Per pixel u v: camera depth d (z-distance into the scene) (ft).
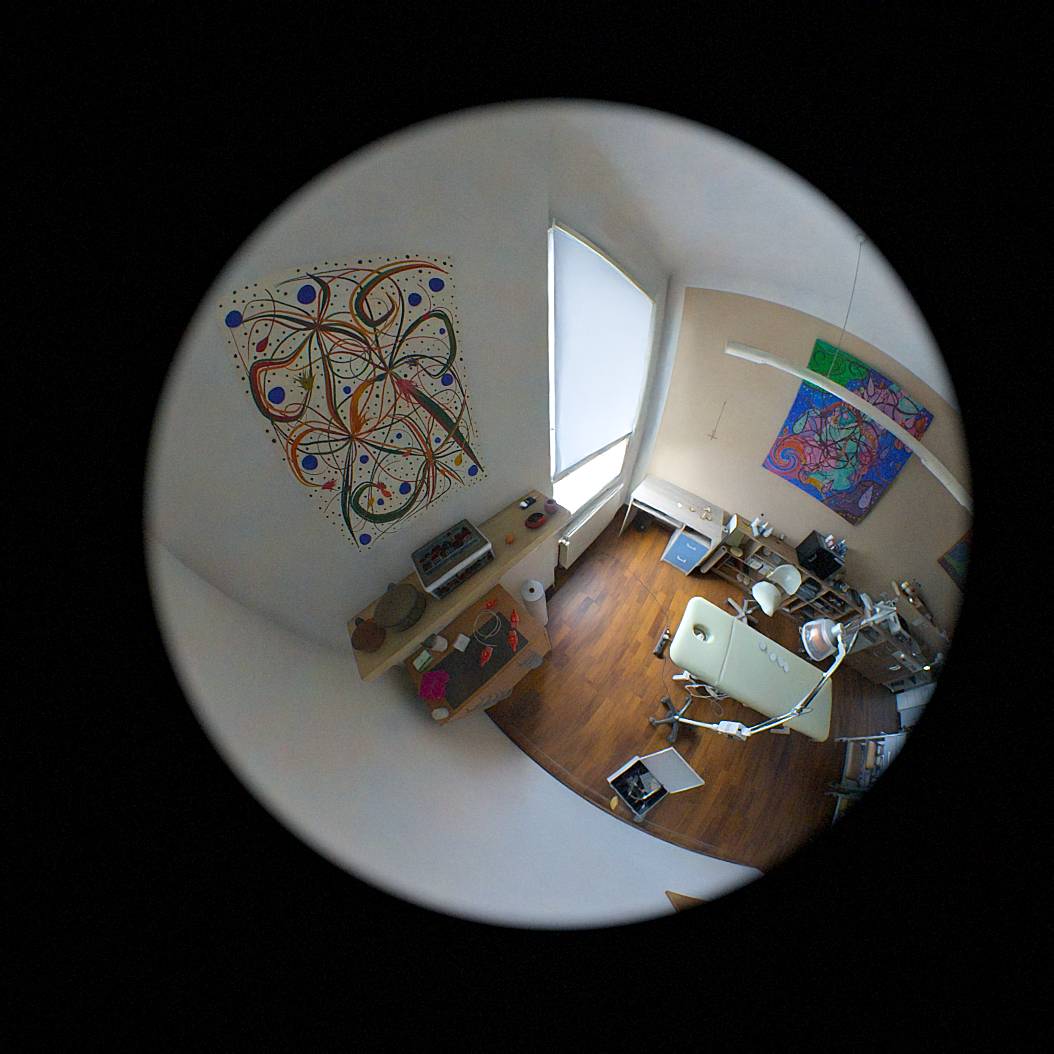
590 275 1.760
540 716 3.675
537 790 1.627
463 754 1.617
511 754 2.437
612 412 4.440
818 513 3.331
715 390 4.419
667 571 7.076
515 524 2.763
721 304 2.672
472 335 1.353
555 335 2.119
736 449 4.895
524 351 1.866
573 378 2.858
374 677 1.172
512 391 2.080
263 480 0.504
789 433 3.256
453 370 1.389
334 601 1.271
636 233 1.486
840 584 2.808
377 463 1.267
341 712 0.738
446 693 2.003
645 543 8.181
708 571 6.898
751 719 2.504
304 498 0.844
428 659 2.287
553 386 2.840
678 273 2.695
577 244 1.273
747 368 3.332
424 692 1.929
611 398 4.082
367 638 1.249
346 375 0.745
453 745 1.671
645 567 7.277
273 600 0.650
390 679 1.896
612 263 1.761
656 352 4.760
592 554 7.788
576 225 1.076
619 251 1.696
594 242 1.430
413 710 1.743
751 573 5.660
